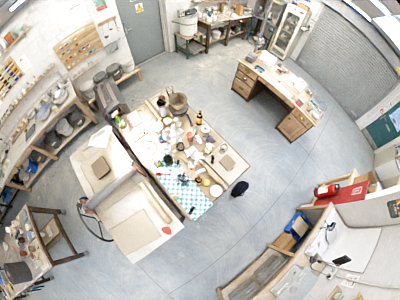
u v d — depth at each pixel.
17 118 1.509
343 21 1.314
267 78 2.011
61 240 1.806
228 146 1.583
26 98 1.483
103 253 1.818
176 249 1.906
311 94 1.961
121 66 2.469
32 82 1.359
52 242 1.482
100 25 1.640
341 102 2.844
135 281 1.690
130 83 2.918
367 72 1.617
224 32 3.204
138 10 1.962
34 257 0.913
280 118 2.654
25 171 1.795
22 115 1.583
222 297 1.404
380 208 0.655
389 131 1.685
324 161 2.362
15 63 0.908
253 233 1.978
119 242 1.175
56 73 1.712
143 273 1.750
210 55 3.252
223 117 2.624
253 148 2.433
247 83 2.377
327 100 2.940
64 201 2.062
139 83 2.910
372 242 0.632
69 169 2.266
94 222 1.984
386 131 1.797
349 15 0.980
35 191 2.070
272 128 2.572
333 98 2.996
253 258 1.840
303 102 1.883
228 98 2.775
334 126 2.662
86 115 2.456
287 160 2.366
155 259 1.842
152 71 3.035
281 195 2.166
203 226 2.026
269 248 1.760
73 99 1.780
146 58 3.142
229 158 1.521
